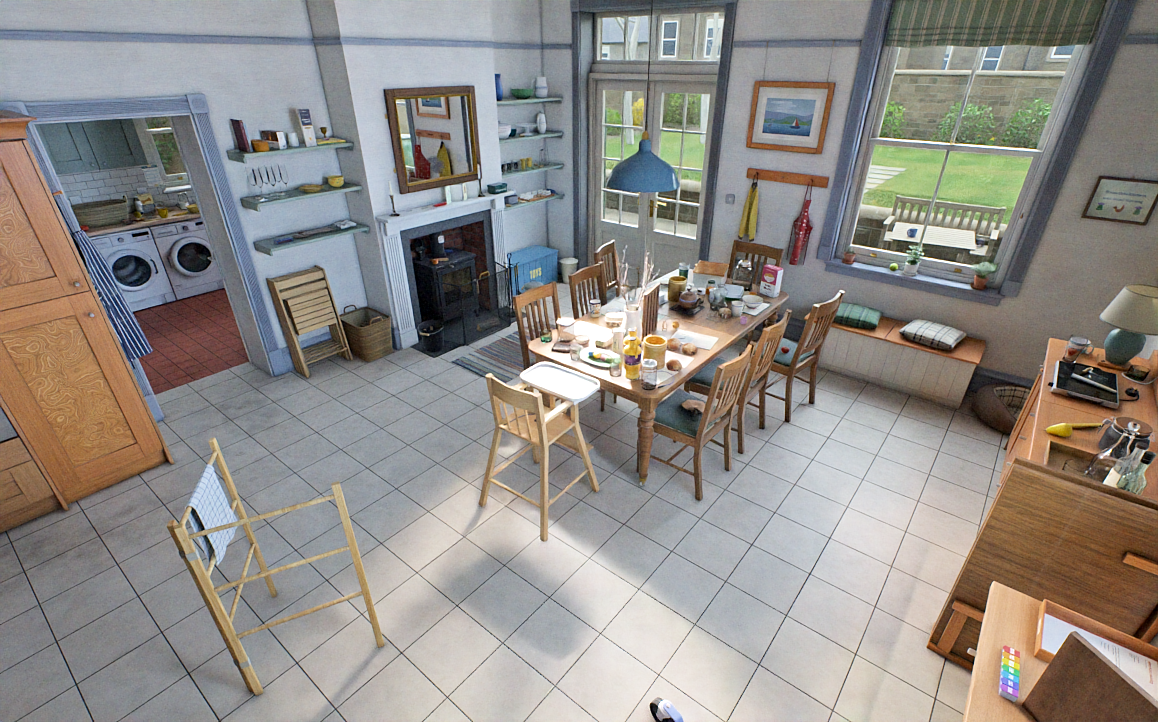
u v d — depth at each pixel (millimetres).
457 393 4645
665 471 3773
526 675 2524
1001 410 4138
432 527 3319
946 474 3753
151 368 5006
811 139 4735
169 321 5898
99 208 5657
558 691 2461
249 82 4070
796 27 4503
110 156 5729
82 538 3237
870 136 4569
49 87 3293
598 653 2619
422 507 3468
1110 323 3138
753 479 3704
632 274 6728
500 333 5659
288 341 4807
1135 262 3784
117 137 5721
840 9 4274
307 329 4757
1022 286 4225
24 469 3211
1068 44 3646
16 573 3016
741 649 2638
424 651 2625
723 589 2936
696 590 2930
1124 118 3559
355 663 2573
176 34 3654
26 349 3063
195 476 3718
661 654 2615
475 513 3421
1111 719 1420
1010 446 3644
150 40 3570
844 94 4472
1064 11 3582
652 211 6211
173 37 3640
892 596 2900
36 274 3001
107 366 3366
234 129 4011
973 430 4199
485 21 4987
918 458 3903
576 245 6841
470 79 5051
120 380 3440
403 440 4073
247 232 4369
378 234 4815
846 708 2399
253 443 4037
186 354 5244
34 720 2348
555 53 6005
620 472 3763
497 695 2445
